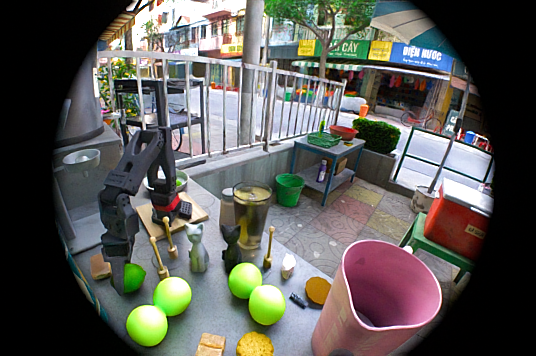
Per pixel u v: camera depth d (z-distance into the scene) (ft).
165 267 1.175
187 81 3.514
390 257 0.833
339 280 0.686
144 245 1.403
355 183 8.490
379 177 8.429
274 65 4.975
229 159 5.160
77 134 1.543
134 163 1.046
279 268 1.381
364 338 0.525
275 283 1.269
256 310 0.947
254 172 5.774
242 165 5.270
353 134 7.181
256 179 5.972
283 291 1.221
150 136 1.153
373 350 0.579
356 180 8.789
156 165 1.331
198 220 1.696
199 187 2.254
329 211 6.347
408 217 6.450
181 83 5.451
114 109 2.767
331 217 6.061
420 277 0.722
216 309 1.065
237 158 5.284
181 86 5.464
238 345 0.894
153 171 1.339
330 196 7.236
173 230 1.538
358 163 8.198
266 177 6.344
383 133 8.046
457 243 3.005
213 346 0.849
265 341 0.905
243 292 1.055
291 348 0.916
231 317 1.035
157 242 1.451
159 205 1.415
